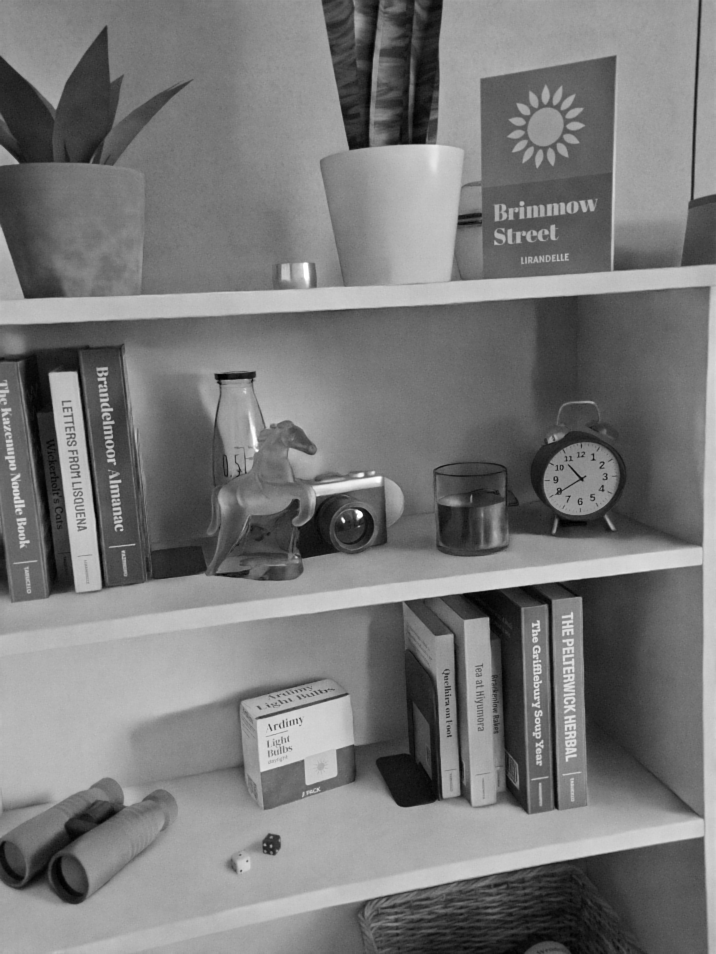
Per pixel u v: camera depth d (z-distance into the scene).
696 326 0.931
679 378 0.968
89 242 0.828
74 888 0.935
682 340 0.957
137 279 0.879
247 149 1.058
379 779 1.122
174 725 1.145
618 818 1.022
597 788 1.082
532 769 1.025
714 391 0.927
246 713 1.076
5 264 1.021
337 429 1.126
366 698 1.200
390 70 0.895
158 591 0.902
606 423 1.020
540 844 0.980
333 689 1.114
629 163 1.168
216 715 1.156
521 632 0.992
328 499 0.984
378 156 0.875
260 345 1.085
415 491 1.165
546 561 0.931
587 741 1.192
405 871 0.945
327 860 0.970
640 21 1.139
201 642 1.134
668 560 0.950
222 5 1.027
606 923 1.191
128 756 1.139
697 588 0.975
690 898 1.067
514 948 1.266
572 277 0.866
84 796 1.038
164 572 0.961
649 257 1.198
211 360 1.075
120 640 1.110
